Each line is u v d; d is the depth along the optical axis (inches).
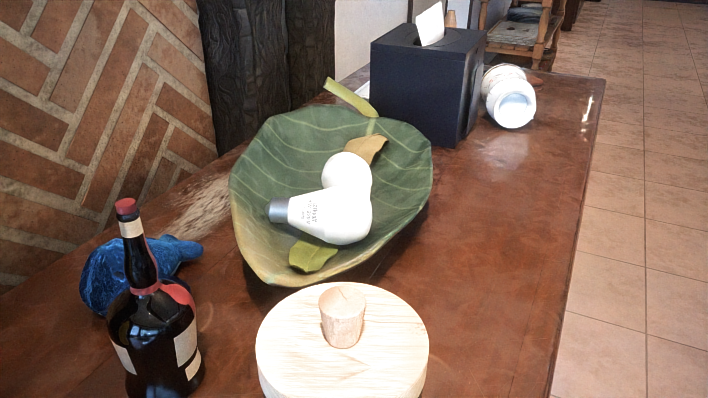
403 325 12.18
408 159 26.82
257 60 38.49
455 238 23.32
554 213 25.15
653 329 61.89
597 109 37.17
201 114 40.11
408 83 30.54
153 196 37.47
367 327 12.12
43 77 27.92
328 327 11.21
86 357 17.34
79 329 18.44
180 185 27.39
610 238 78.02
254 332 18.34
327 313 10.95
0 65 25.76
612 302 65.91
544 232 23.75
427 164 24.57
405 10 76.55
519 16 128.39
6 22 25.59
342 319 10.87
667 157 101.72
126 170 34.74
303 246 20.97
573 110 36.90
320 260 19.20
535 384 16.46
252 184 22.23
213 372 16.82
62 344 17.83
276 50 40.20
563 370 56.56
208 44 38.14
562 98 39.01
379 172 26.75
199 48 38.24
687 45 175.18
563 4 138.76
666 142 107.77
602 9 227.41
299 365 11.15
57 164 29.86
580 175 28.51
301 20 47.36
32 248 29.68
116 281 17.93
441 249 22.60
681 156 102.13
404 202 23.28
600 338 60.62
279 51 40.57
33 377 16.62
